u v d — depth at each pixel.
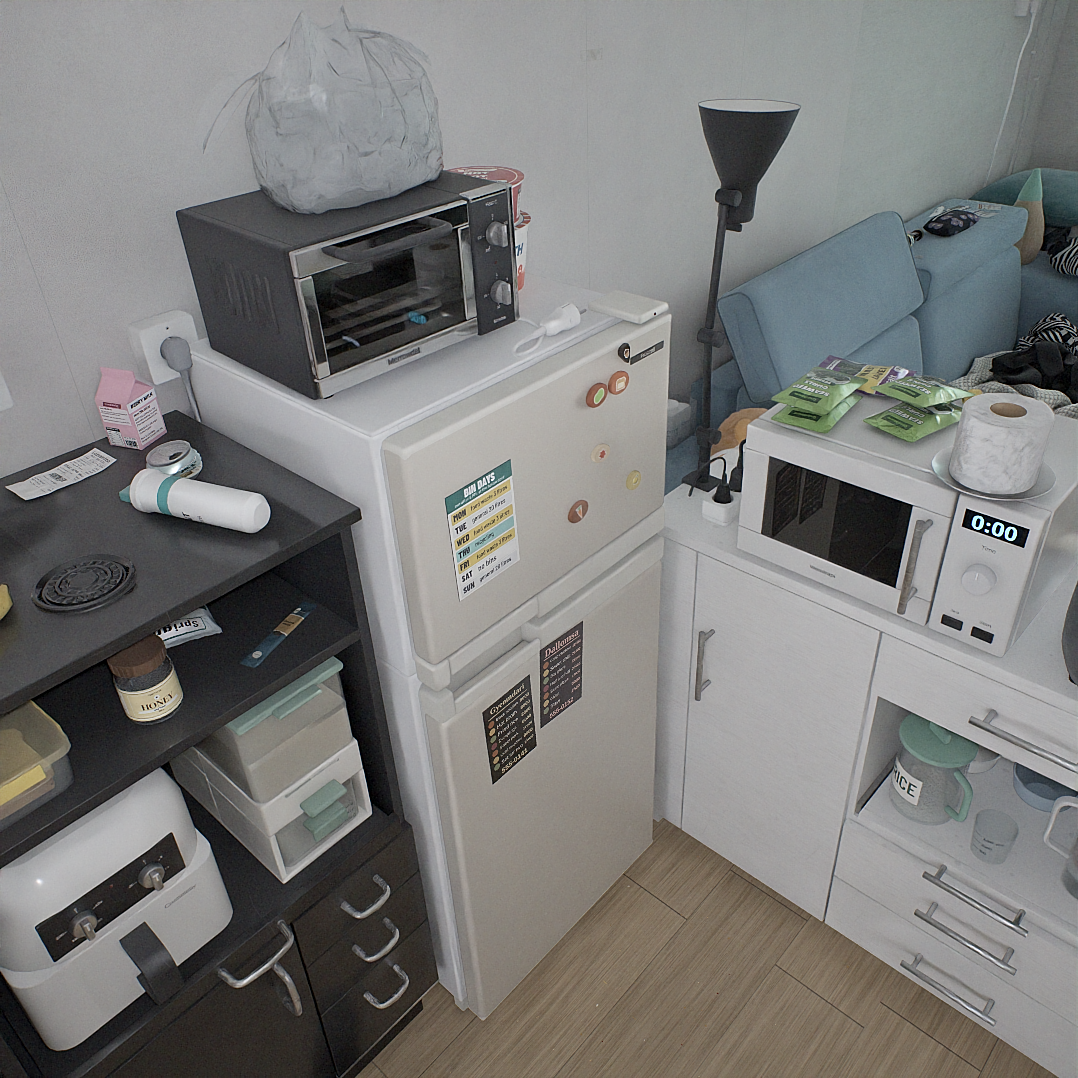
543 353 1.334
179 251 1.384
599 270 2.106
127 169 1.292
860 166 2.833
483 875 1.612
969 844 1.691
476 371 1.284
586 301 1.478
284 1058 1.514
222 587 1.087
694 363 2.543
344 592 1.293
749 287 2.263
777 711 1.773
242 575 1.102
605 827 1.907
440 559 1.234
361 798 1.501
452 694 1.362
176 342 1.366
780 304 2.306
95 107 1.238
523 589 1.397
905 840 1.705
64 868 1.122
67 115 1.218
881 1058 1.796
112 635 1.013
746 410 2.309
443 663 1.322
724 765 1.952
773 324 2.282
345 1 1.439
